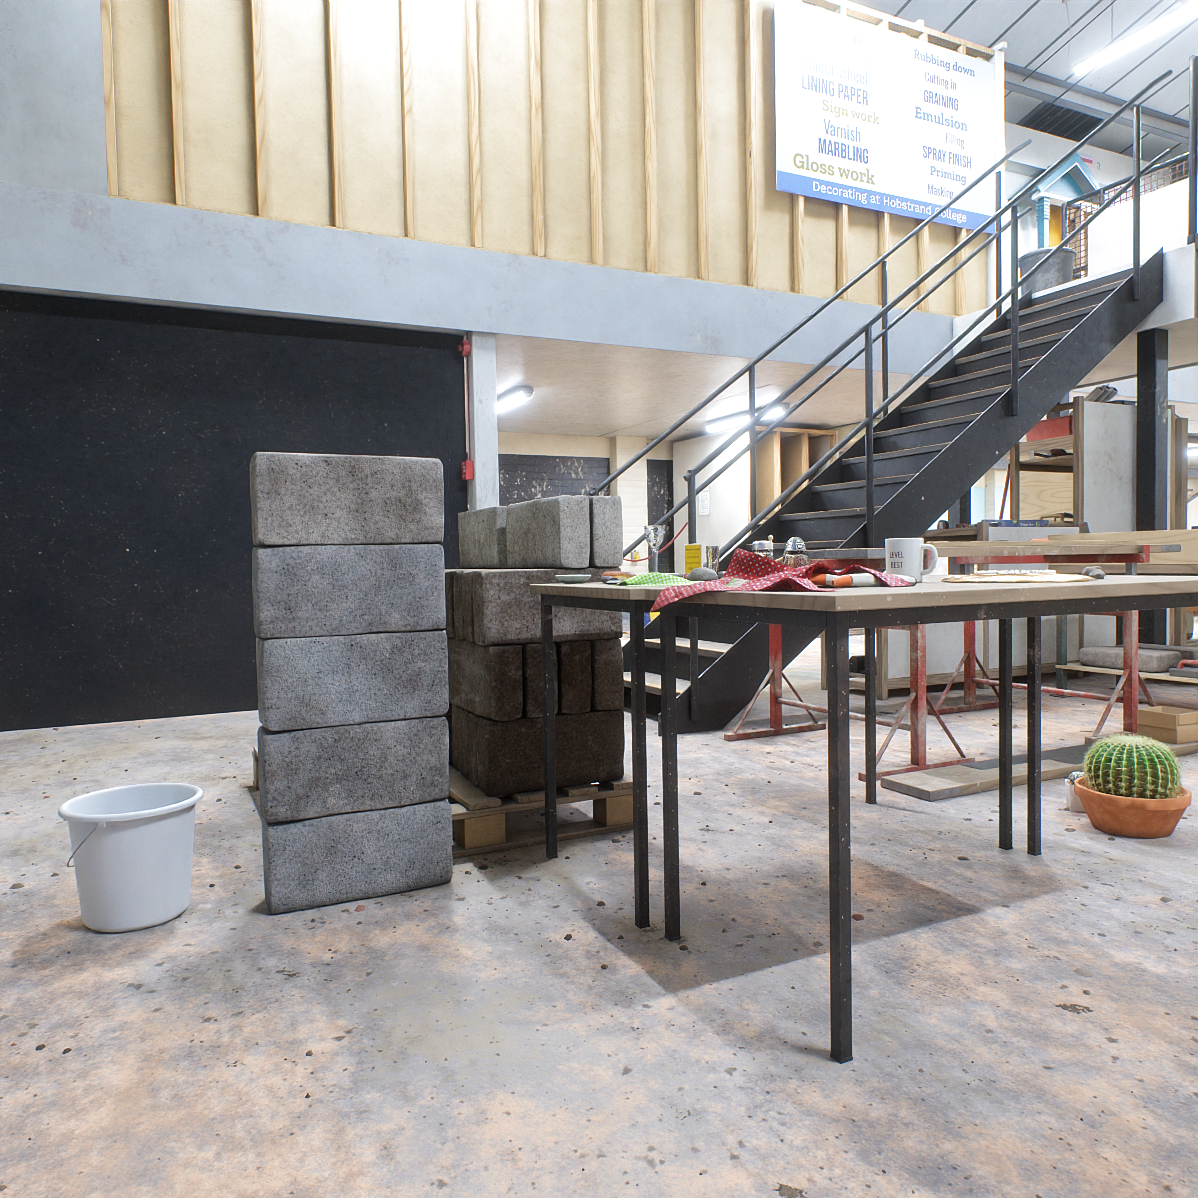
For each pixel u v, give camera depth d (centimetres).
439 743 225.6
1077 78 927.9
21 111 566.4
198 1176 120.3
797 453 971.3
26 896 225.5
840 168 667.3
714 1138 126.2
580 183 584.3
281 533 207.8
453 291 537.1
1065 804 290.2
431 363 552.9
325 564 212.3
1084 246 805.4
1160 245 701.9
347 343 530.5
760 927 198.0
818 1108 132.6
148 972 181.6
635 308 591.3
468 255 540.6
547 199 574.5
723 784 324.3
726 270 635.5
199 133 485.1
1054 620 567.1
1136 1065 142.1
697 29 615.6
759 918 203.0
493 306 548.3
